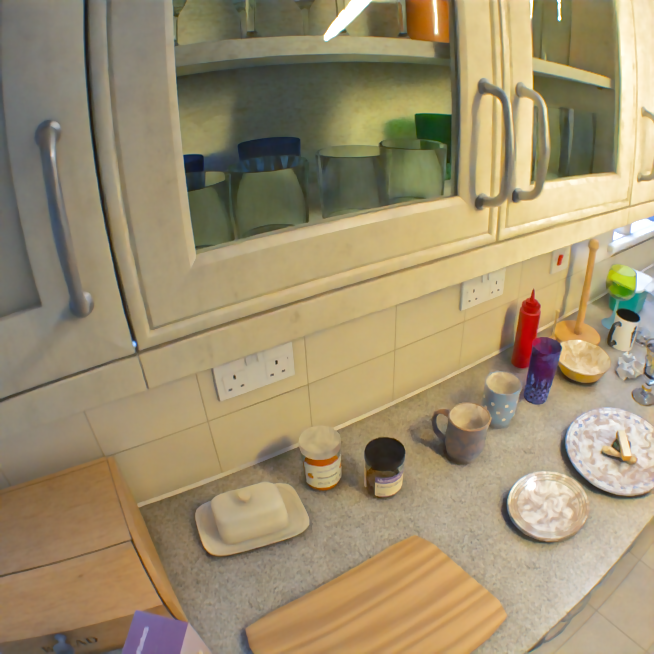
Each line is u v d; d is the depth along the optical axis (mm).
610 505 723
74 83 245
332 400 947
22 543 511
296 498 809
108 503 601
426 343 1025
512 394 899
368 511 793
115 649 522
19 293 290
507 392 979
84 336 325
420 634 555
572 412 968
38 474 663
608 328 1262
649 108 646
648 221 1585
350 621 586
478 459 881
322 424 962
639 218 739
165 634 350
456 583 628
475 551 694
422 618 580
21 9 194
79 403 343
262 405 859
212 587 655
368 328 916
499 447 904
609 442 861
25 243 273
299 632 571
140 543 547
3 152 243
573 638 1176
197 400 781
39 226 274
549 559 652
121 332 341
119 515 583
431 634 553
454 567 656
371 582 647
